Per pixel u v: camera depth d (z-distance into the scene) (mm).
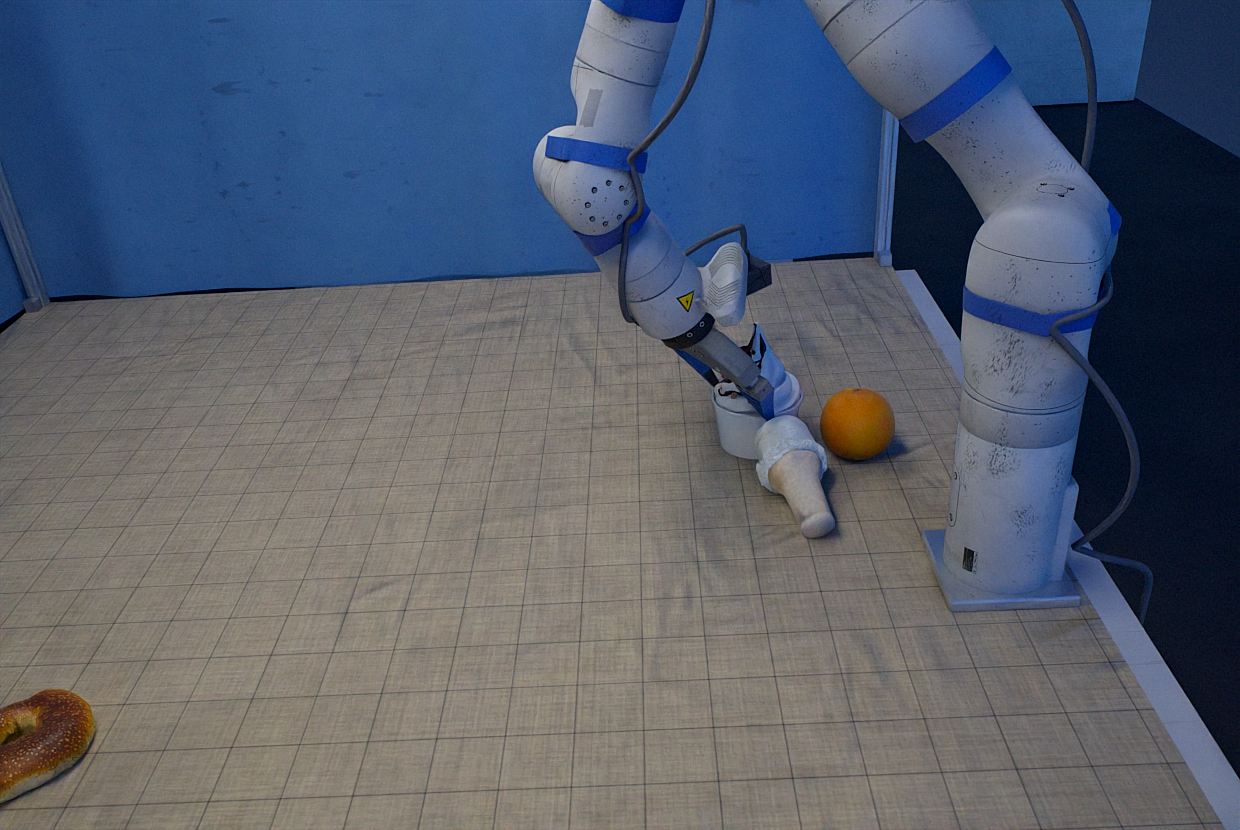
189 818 757
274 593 978
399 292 1602
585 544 1016
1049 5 5108
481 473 1139
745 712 815
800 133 1533
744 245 1019
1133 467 815
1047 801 727
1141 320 3161
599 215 866
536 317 1491
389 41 1472
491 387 1313
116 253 1617
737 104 1509
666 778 763
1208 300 3255
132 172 1564
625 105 838
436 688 857
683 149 1552
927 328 1386
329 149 1537
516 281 1613
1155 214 3931
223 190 1578
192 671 892
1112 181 4287
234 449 1216
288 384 1353
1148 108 5218
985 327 799
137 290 1646
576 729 810
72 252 1635
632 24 807
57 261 1644
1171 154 4552
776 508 1050
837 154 1558
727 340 1006
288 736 821
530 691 848
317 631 928
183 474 1174
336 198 1573
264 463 1184
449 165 1560
